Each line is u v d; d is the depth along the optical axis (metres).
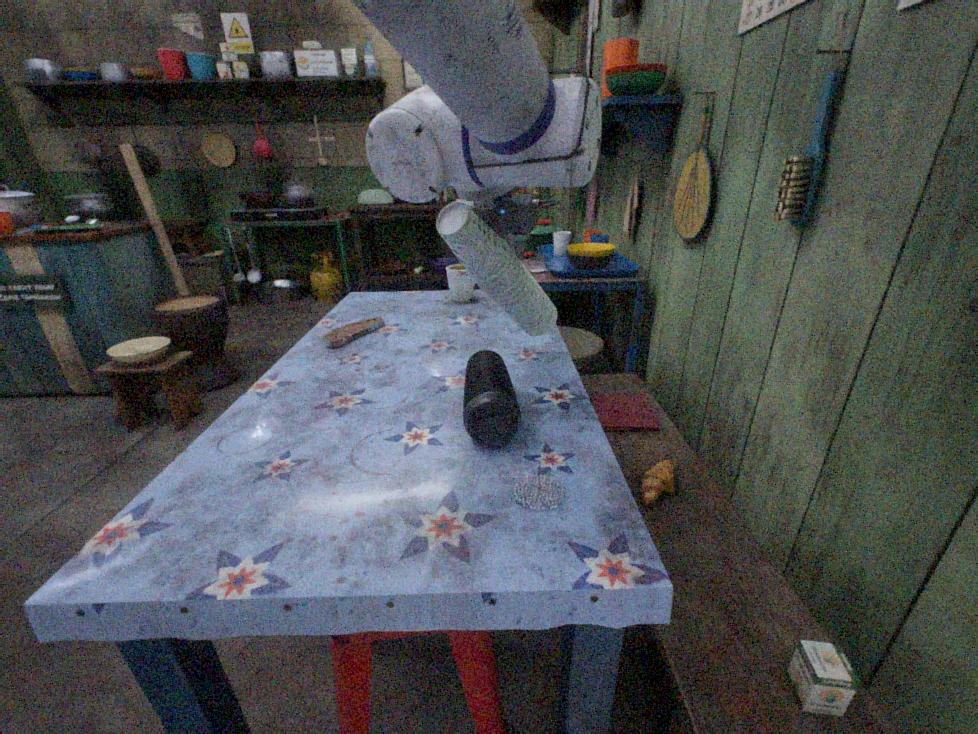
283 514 0.509
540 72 0.367
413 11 0.255
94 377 2.355
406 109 0.463
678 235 1.344
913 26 0.598
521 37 0.323
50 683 1.062
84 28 3.522
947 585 0.569
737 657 0.664
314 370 0.868
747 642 0.684
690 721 0.595
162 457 1.889
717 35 1.095
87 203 3.635
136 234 2.327
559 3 2.822
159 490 0.551
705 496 0.982
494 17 0.288
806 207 0.785
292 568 0.440
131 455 1.906
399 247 4.282
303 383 0.817
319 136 3.871
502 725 0.917
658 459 1.107
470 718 0.980
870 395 0.676
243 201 4.083
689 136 1.259
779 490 0.899
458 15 0.268
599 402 1.342
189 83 3.502
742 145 1.001
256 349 2.996
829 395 0.761
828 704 0.584
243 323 3.507
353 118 3.799
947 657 0.571
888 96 0.637
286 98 3.747
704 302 1.193
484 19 0.282
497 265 0.679
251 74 3.671
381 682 1.052
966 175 0.534
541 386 0.790
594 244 1.665
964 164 0.536
